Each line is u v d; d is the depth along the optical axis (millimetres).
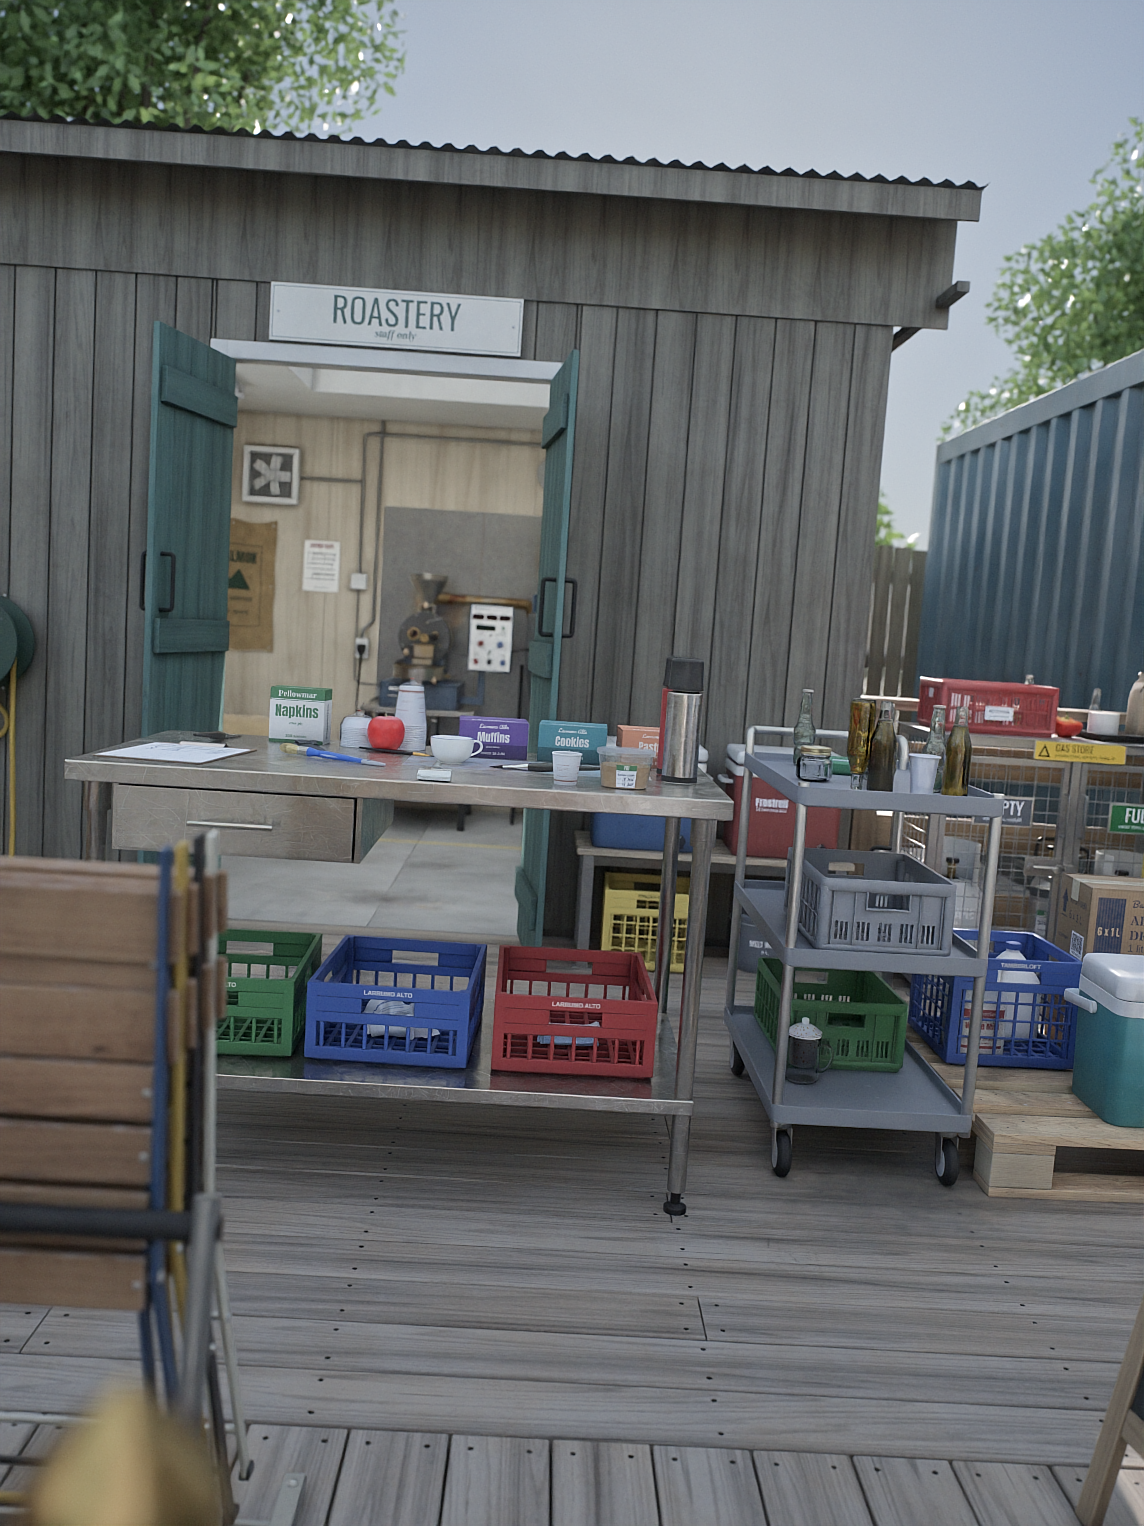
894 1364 2182
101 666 4834
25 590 4801
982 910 2833
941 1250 2605
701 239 4693
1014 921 5019
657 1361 2145
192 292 4698
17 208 4650
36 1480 315
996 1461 1944
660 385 4755
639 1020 2745
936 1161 2943
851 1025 3523
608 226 4684
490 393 6885
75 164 4637
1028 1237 2687
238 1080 2641
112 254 4671
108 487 4766
